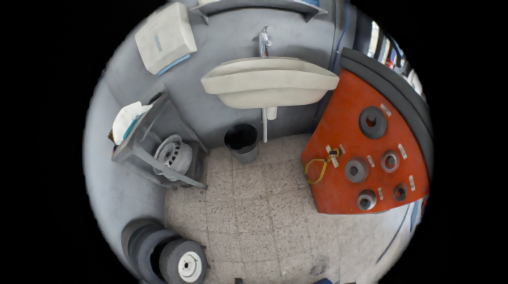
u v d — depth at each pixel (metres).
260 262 0.474
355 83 0.196
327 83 0.206
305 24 0.182
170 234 0.383
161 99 0.348
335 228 0.545
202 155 1.047
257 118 0.826
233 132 0.837
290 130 1.030
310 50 0.338
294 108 0.772
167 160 0.566
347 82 0.233
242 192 0.816
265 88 0.220
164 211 0.677
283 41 0.306
